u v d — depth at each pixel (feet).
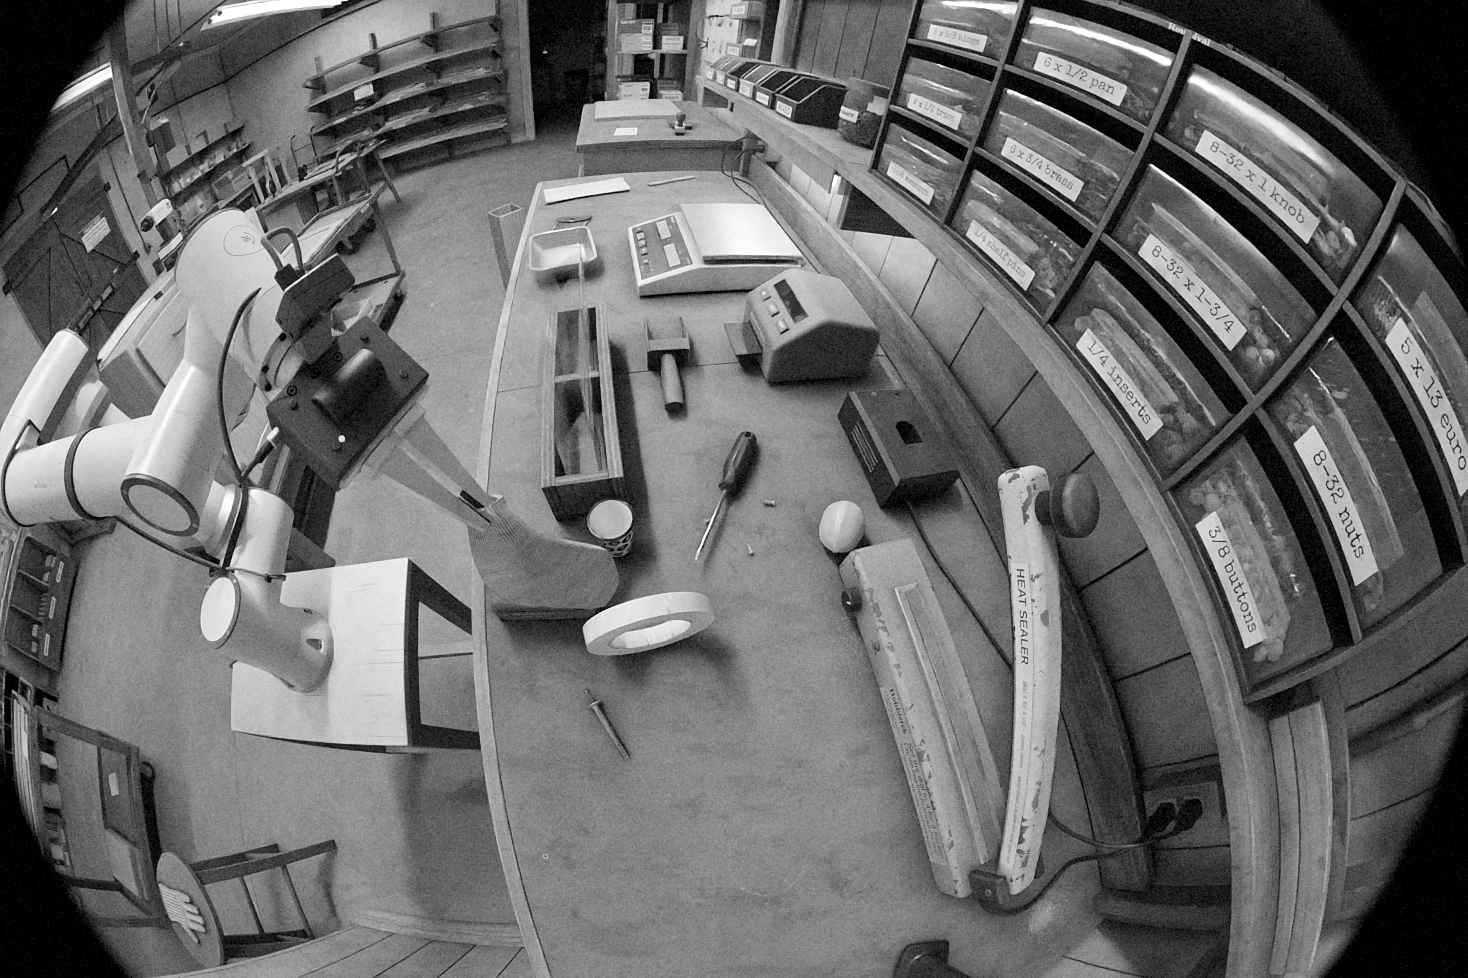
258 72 4.749
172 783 1.667
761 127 2.302
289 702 1.429
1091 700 1.230
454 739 1.988
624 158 3.827
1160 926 0.566
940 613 1.404
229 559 1.128
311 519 4.363
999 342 1.758
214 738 2.415
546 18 15.443
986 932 0.880
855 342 2.023
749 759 1.267
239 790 2.222
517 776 1.139
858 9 1.703
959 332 2.012
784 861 1.080
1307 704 0.242
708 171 3.980
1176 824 0.633
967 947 0.852
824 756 1.287
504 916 2.501
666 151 3.868
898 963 0.835
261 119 6.659
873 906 0.986
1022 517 0.835
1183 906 0.445
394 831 2.718
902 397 1.950
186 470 0.483
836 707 1.383
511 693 1.287
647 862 1.045
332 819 2.551
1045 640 0.796
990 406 1.906
